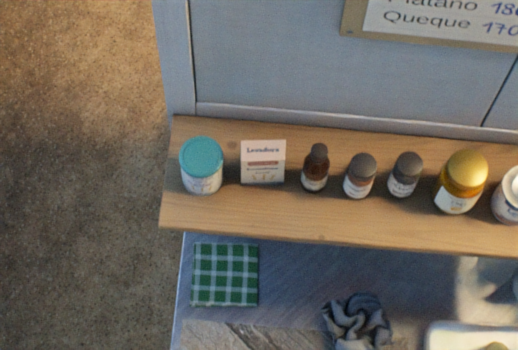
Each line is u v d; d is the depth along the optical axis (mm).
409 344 2027
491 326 2028
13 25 3317
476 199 1534
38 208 3063
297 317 2048
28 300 2948
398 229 1578
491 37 1312
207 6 1331
